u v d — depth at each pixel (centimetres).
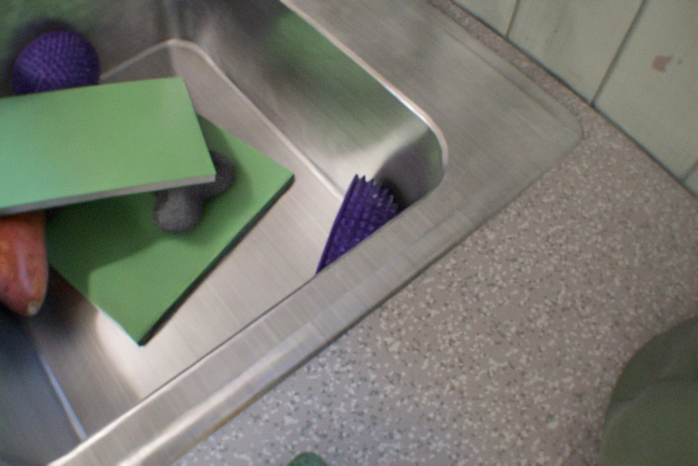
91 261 50.3
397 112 40.8
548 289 32.3
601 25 36.3
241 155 56.7
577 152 37.7
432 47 42.2
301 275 51.2
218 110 61.1
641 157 37.7
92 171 46.7
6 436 30.8
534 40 42.4
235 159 56.5
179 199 49.1
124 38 62.3
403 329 30.9
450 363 30.0
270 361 29.4
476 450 27.6
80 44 55.3
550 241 34.0
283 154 58.1
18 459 29.1
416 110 39.0
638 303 31.9
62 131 49.6
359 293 31.6
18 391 37.4
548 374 29.7
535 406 28.8
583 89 41.2
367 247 33.2
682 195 36.2
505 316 31.4
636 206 35.5
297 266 51.7
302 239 53.1
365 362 29.9
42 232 47.2
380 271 32.4
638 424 23.4
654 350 29.2
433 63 41.2
